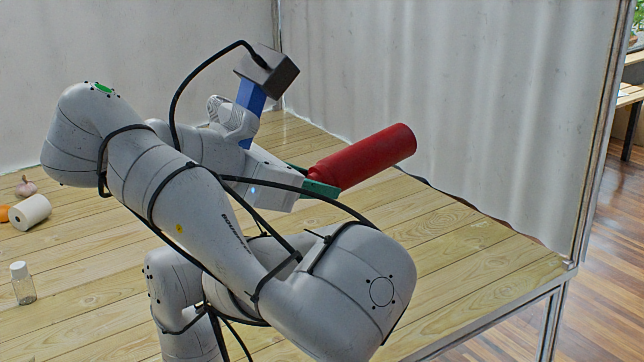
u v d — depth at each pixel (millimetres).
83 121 589
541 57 1333
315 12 2023
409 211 1624
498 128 1491
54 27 1830
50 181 1837
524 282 1335
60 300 1318
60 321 1255
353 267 477
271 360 1140
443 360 2414
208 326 898
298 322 469
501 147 1502
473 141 1586
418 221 1577
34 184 1774
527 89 1399
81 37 1875
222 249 511
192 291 839
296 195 753
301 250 575
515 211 1515
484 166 1563
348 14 1879
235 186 744
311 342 472
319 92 2138
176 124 686
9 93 1828
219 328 859
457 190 1684
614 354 2421
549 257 1418
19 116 1867
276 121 2235
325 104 2104
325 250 491
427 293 1309
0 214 1597
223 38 2139
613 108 1233
